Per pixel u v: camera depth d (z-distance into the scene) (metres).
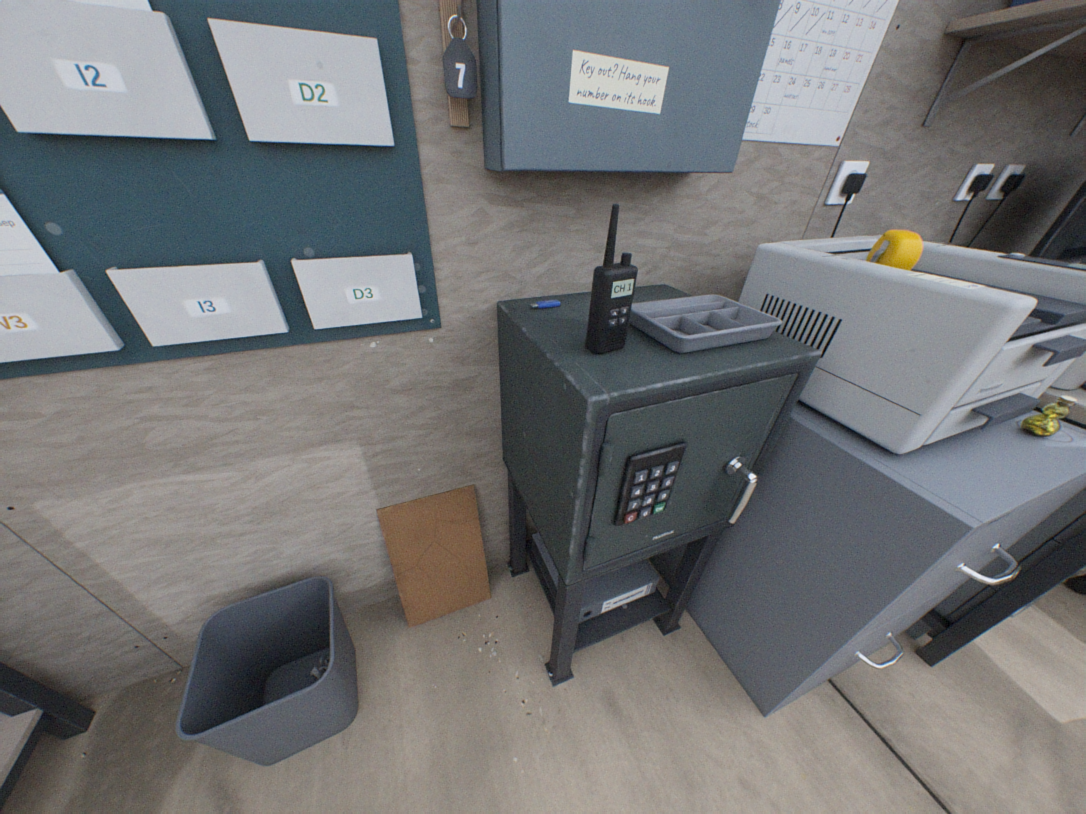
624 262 0.483
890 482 0.558
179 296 0.522
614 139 0.548
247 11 0.422
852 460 0.600
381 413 0.762
